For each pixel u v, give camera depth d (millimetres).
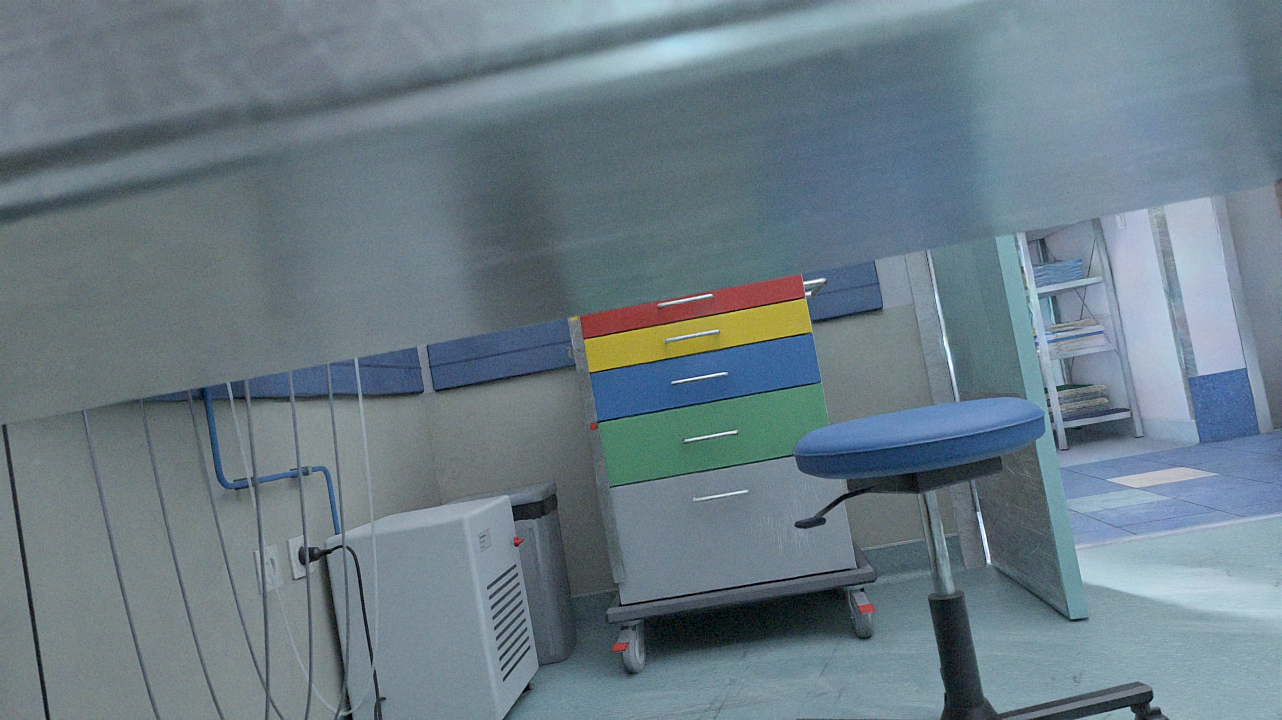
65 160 296
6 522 1202
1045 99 379
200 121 290
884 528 2716
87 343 552
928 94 341
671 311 2265
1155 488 3399
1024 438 1226
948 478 1283
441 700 1961
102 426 1413
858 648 2131
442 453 2846
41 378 664
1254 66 387
